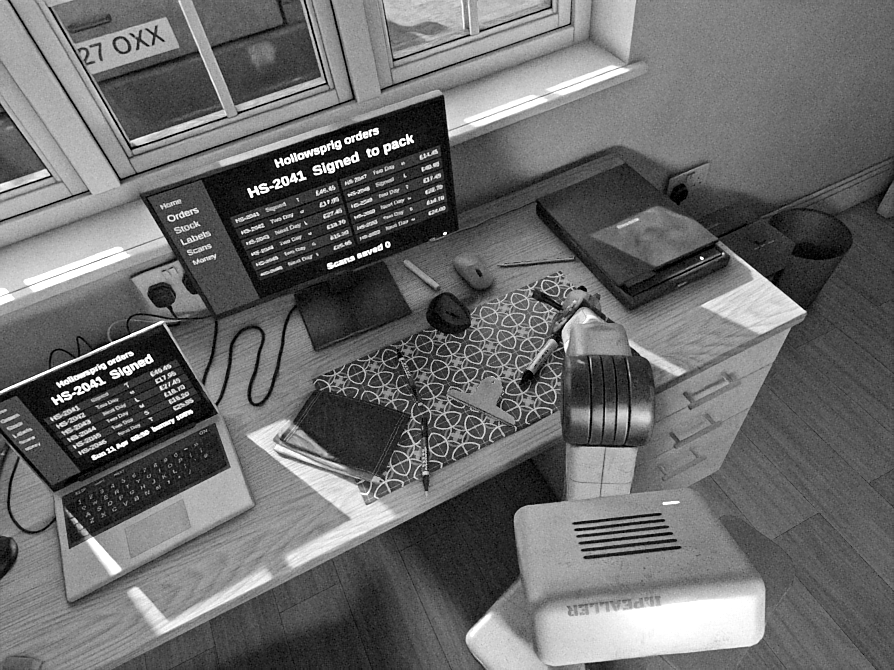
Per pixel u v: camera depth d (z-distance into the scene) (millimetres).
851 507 1710
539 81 1474
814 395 1938
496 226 1482
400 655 1595
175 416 1165
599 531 448
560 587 397
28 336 1277
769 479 1784
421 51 1432
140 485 1118
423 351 1264
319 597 1709
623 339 739
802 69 1776
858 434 1842
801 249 2169
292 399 1225
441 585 1694
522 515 481
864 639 1508
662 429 1340
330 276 1277
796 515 1712
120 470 1140
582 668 570
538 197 1533
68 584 1017
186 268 1125
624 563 412
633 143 1677
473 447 1114
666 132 1705
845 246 1989
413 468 1100
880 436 1831
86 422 1099
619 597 388
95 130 1230
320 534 1043
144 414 1138
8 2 1035
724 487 1783
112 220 1307
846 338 2059
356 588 1713
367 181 1153
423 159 1169
